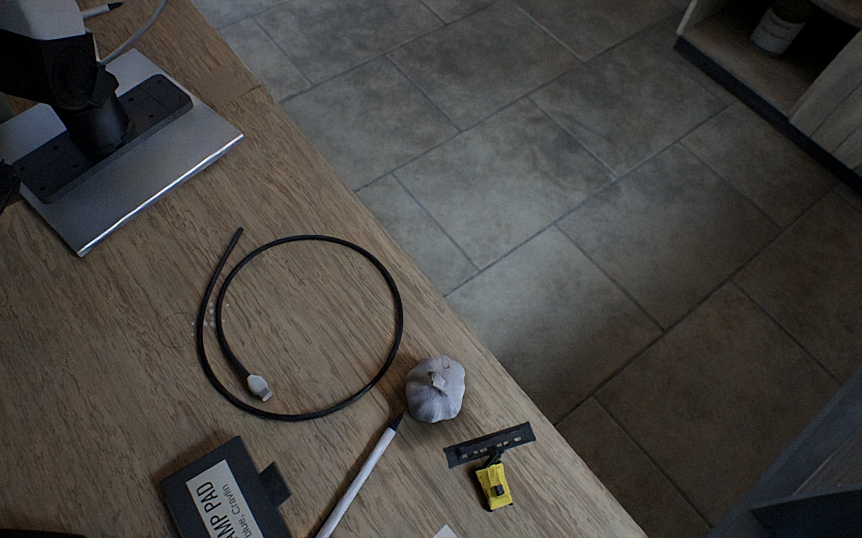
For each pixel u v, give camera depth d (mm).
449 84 1901
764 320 1542
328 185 616
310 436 487
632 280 1578
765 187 1771
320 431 489
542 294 1537
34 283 539
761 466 1349
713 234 1671
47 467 460
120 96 634
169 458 471
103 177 591
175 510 437
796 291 1594
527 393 1400
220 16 2002
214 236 576
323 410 492
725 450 1363
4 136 610
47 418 479
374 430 492
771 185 1777
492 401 511
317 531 445
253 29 1974
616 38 2069
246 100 668
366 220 597
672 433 1376
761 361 1483
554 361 1445
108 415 484
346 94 1852
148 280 548
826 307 1575
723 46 1924
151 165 602
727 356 1484
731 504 1302
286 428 489
